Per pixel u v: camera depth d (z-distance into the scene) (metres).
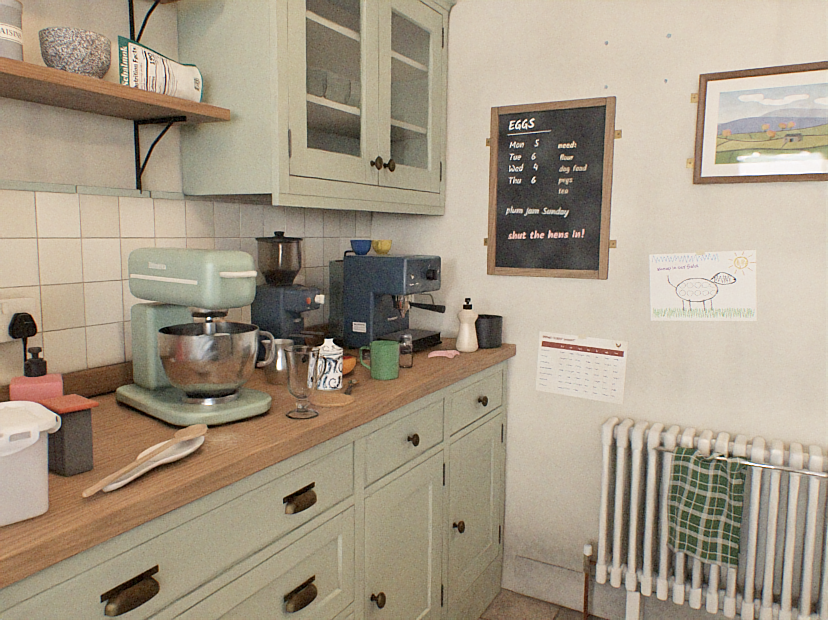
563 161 2.200
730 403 2.035
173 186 1.753
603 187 2.136
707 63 1.979
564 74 2.184
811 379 1.927
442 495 1.946
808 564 1.829
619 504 2.066
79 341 1.535
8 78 1.190
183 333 1.465
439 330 2.500
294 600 1.335
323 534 1.430
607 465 2.075
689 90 2.009
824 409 1.918
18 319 1.357
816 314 1.905
